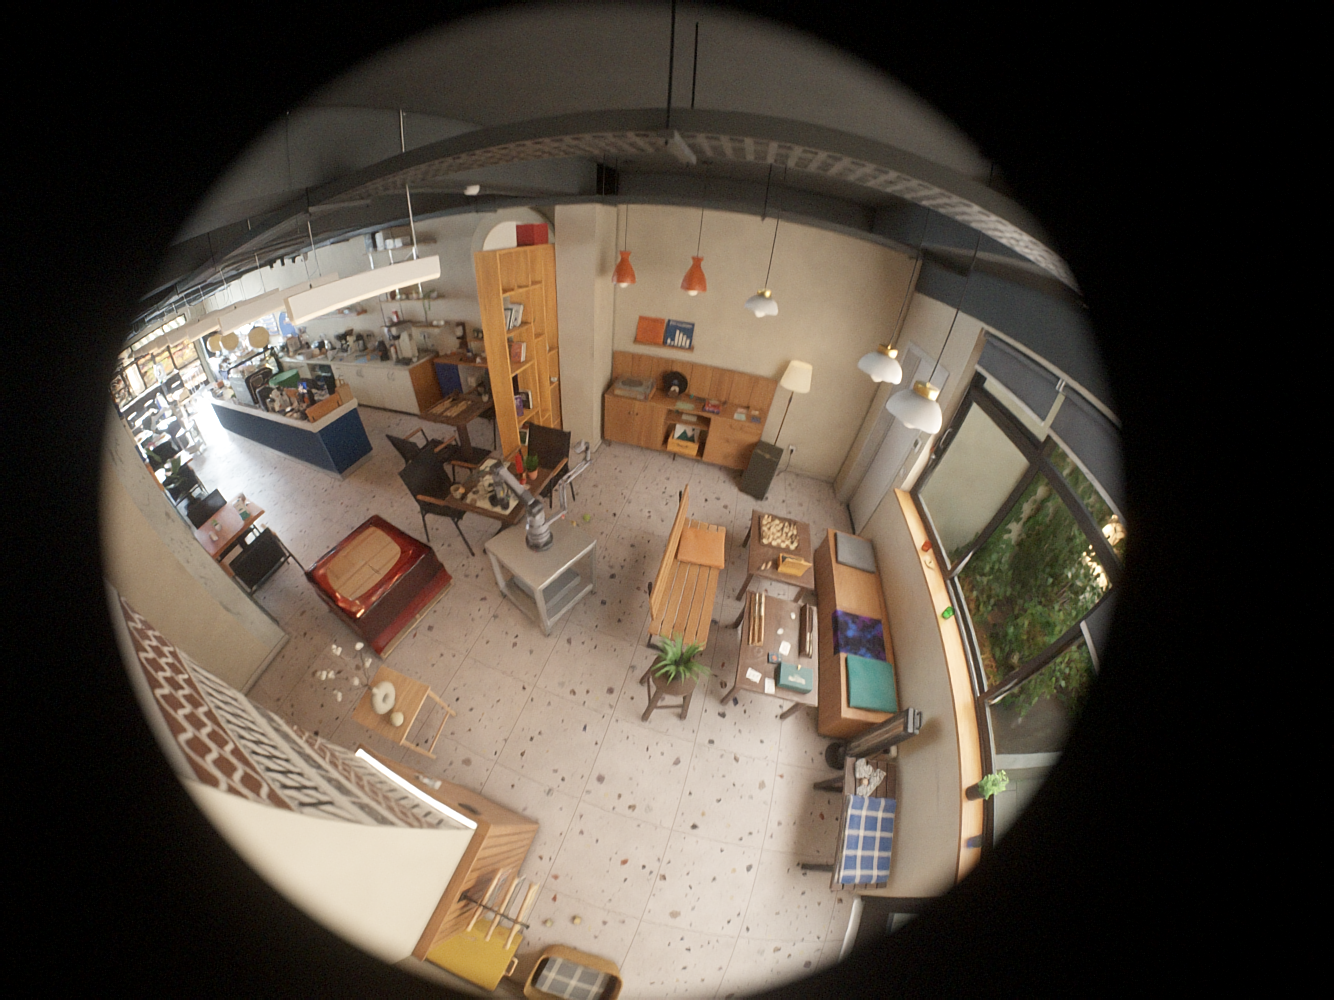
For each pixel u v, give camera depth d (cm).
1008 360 140.0
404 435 490.3
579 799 184.6
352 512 364.8
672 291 358.4
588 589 290.2
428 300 431.6
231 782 20.7
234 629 189.2
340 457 394.9
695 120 48.0
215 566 172.3
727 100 91.9
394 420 525.3
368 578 242.6
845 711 184.0
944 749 125.1
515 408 341.7
